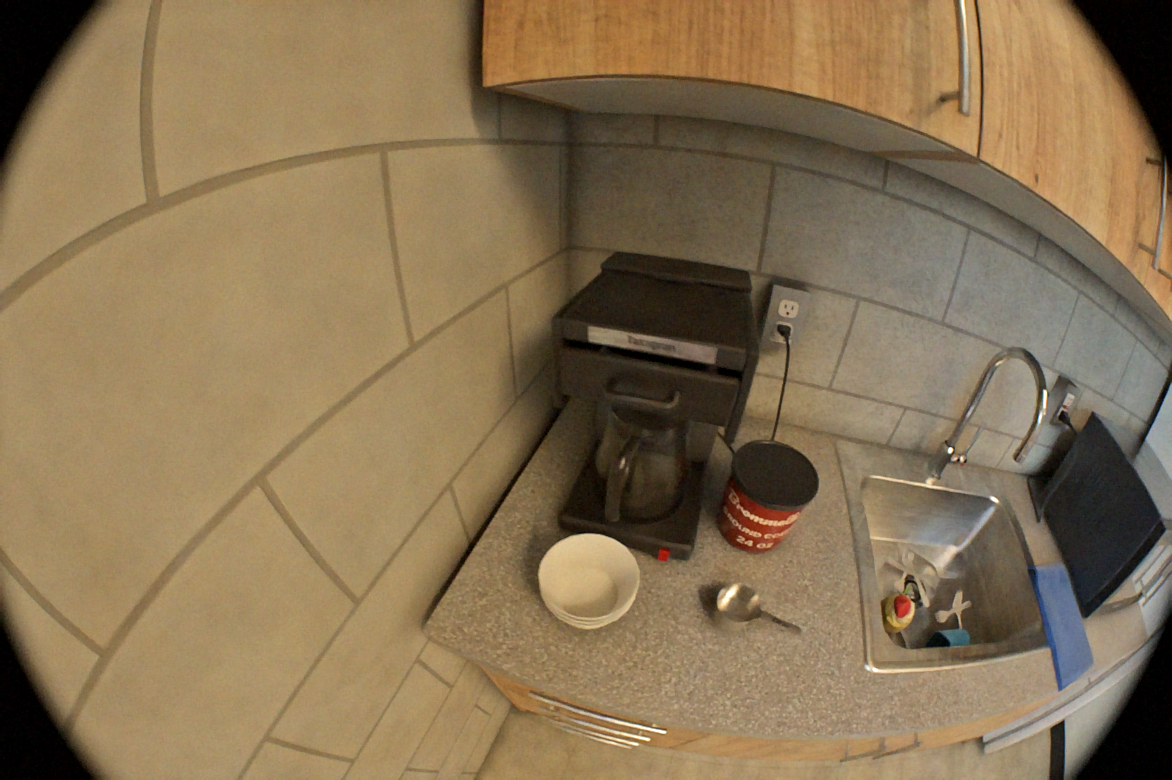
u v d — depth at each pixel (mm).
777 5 183
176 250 125
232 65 104
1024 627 286
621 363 358
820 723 282
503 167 444
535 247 591
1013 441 540
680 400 358
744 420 777
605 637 415
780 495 456
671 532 507
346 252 262
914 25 134
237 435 195
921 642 446
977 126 160
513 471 691
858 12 155
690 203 604
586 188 648
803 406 733
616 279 473
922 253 482
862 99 206
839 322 616
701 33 224
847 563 474
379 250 297
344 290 271
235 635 177
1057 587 271
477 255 447
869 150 399
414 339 373
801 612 420
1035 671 181
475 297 465
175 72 70
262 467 218
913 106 185
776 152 503
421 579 448
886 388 639
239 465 197
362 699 325
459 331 449
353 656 318
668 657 389
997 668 233
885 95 193
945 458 564
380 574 366
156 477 130
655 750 833
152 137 79
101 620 64
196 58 77
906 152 305
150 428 126
